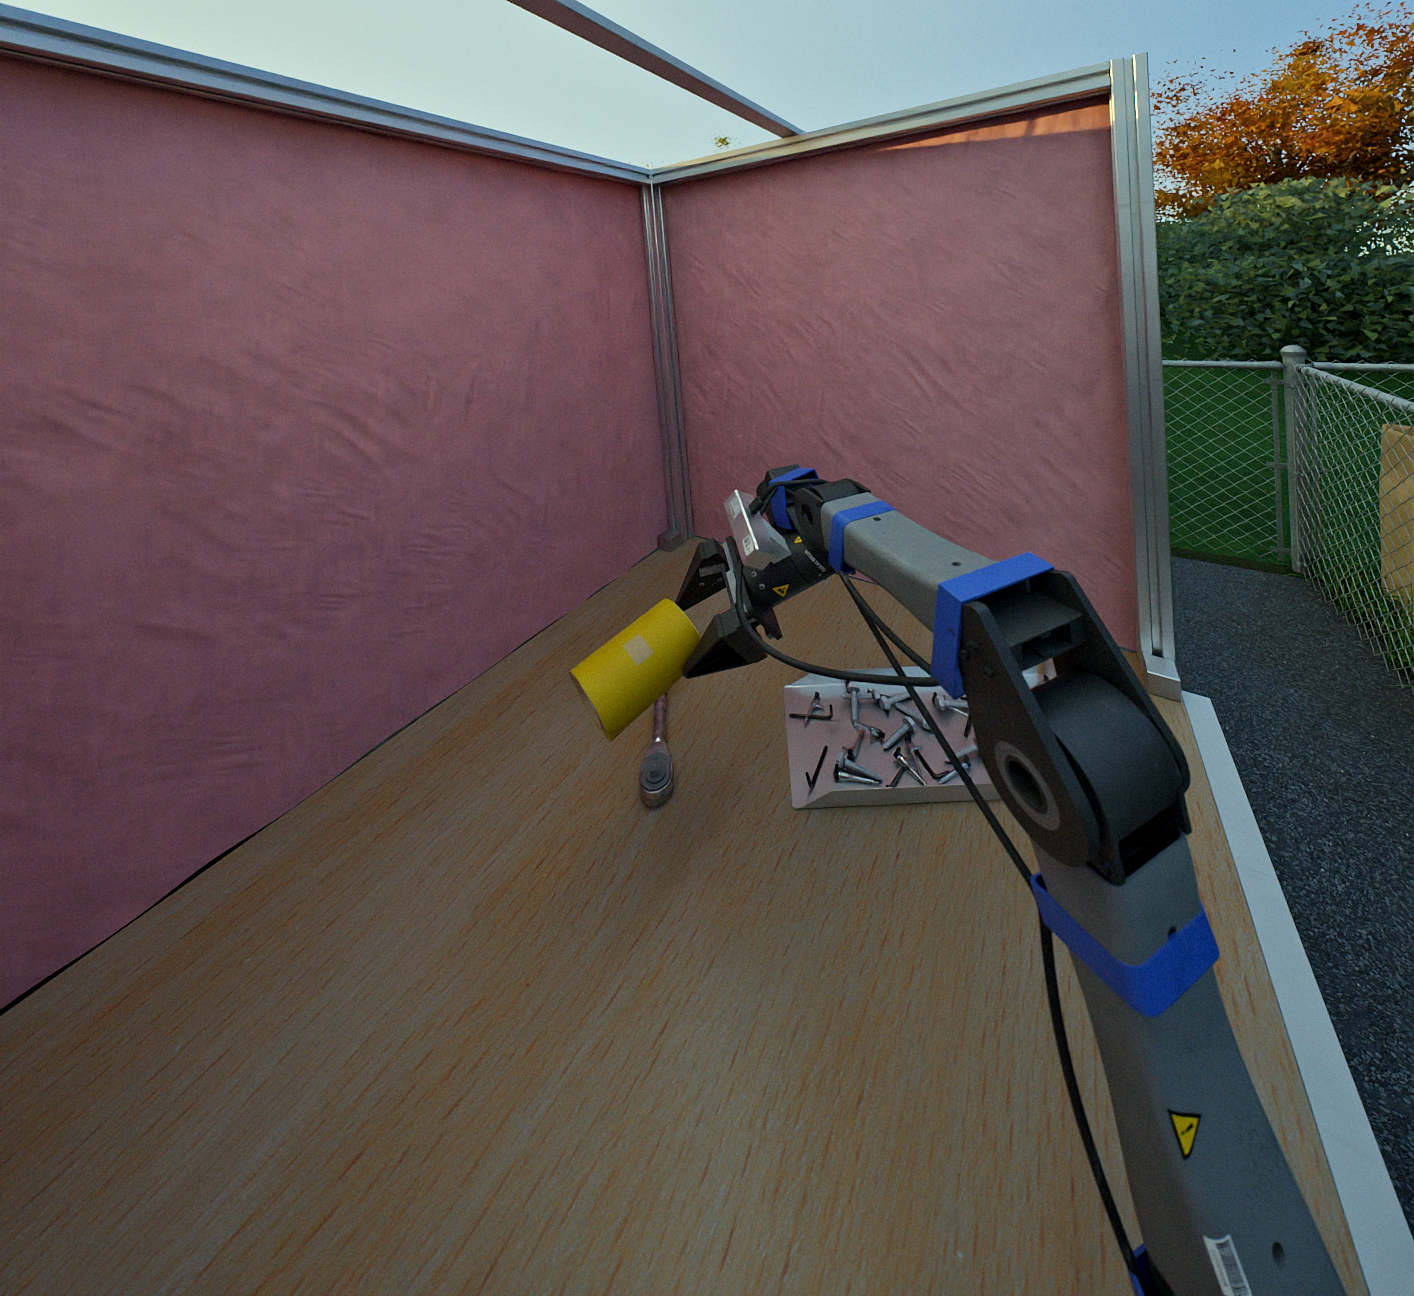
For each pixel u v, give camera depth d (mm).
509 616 818
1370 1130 326
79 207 475
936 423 865
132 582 492
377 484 671
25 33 428
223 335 550
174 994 425
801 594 925
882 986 404
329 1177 330
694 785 578
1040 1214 302
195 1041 396
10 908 428
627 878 490
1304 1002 384
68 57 448
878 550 377
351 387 652
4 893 426
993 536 829
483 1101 358
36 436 448
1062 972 406
